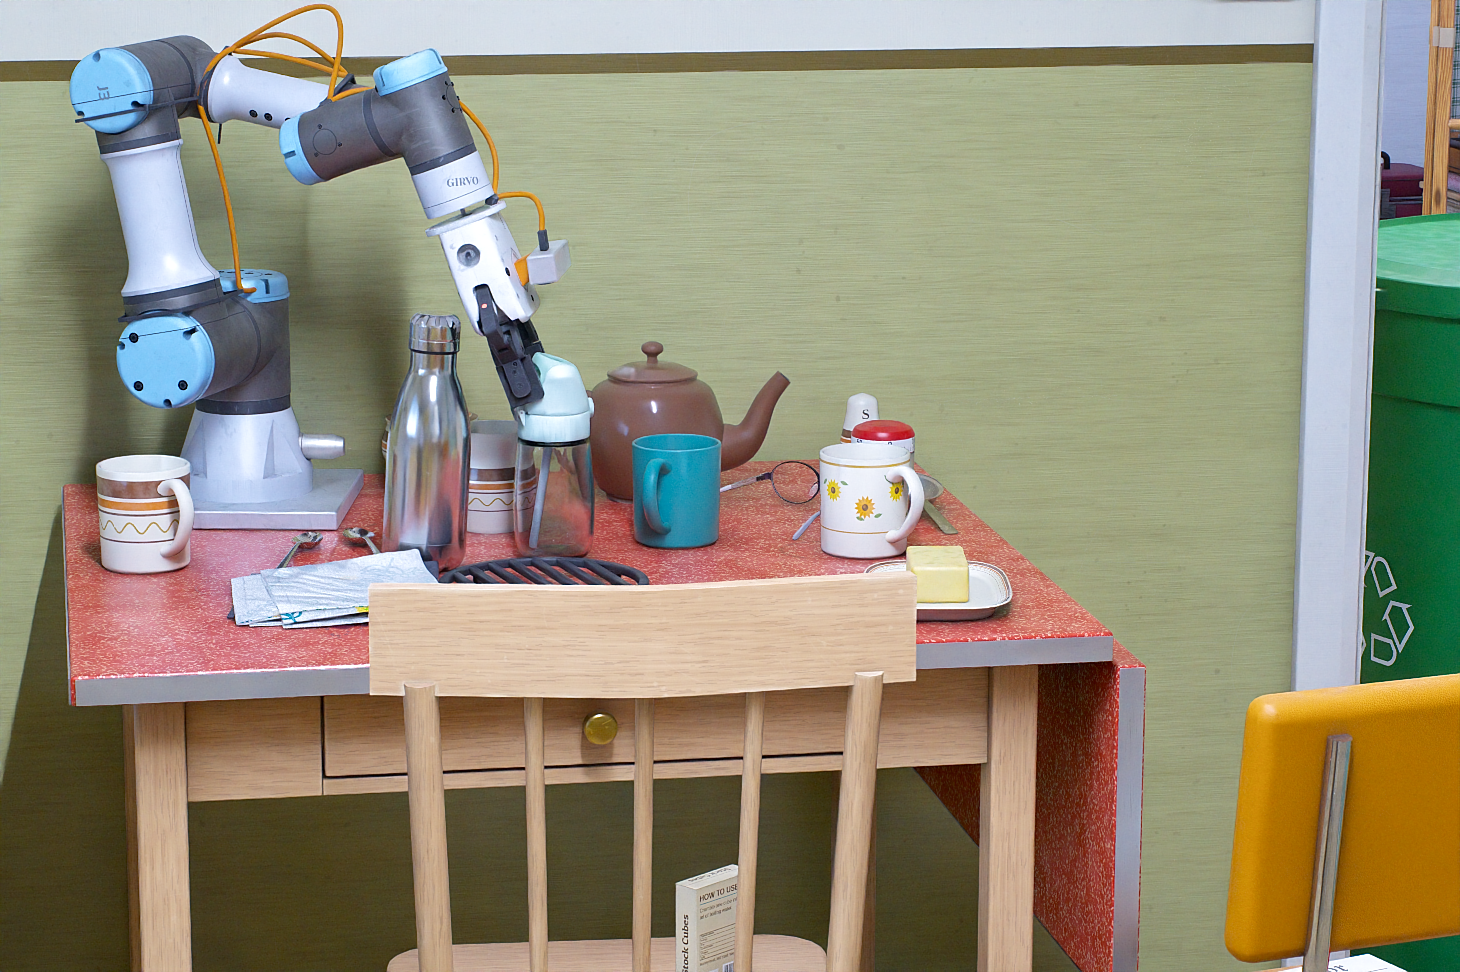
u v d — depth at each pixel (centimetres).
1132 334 385.8
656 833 387.6
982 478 386.1
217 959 381.8
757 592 272.5
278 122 341.5
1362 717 260.0
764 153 374.9
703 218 375.1
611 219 373.5
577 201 372.5
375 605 271.3
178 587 323.3
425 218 370.1
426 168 325.9
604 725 305.1
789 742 311.8
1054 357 384.8
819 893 392.2
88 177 363.3
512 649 271.6
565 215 372.5
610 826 386.5
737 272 376.9
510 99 369.2
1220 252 385.7
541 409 329.2
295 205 367.5
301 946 383.2
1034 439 386.2
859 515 333.4
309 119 329.0
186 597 319.7
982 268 381.4
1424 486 433.1
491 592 270.8
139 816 302.4
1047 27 377.5
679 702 309.4
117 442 369.1
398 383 373.0
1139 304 385.3
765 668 273.9
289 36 345.3
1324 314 387.3
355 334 371.2
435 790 275.0
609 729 305.2
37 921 377.6
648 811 278.0
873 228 378.5
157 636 306.4
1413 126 923.8
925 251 380.0
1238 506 391.8
